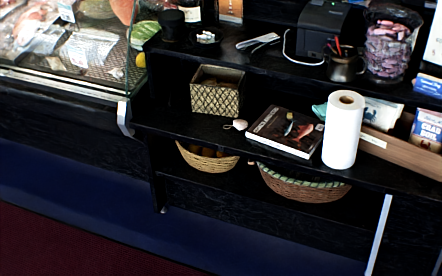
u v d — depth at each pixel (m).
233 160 2.071
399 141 1.617
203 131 1.842
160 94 2.029
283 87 2.002
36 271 2.082
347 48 1.643
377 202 1.960
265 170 1.946
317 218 1.923
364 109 1.709
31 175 2.545
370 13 1.775
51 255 2.146
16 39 2.268
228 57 1.772
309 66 1.712
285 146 1.734
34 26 2.314
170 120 1.898
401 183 1.606
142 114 1.932
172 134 1.844
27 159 2.640
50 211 2.352
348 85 1.620
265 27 1.934
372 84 1.620
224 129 1.847
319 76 1.664
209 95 1.869
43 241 2.206
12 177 2.537
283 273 2.052
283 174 1.911
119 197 2.410
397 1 1.827
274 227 2.149
